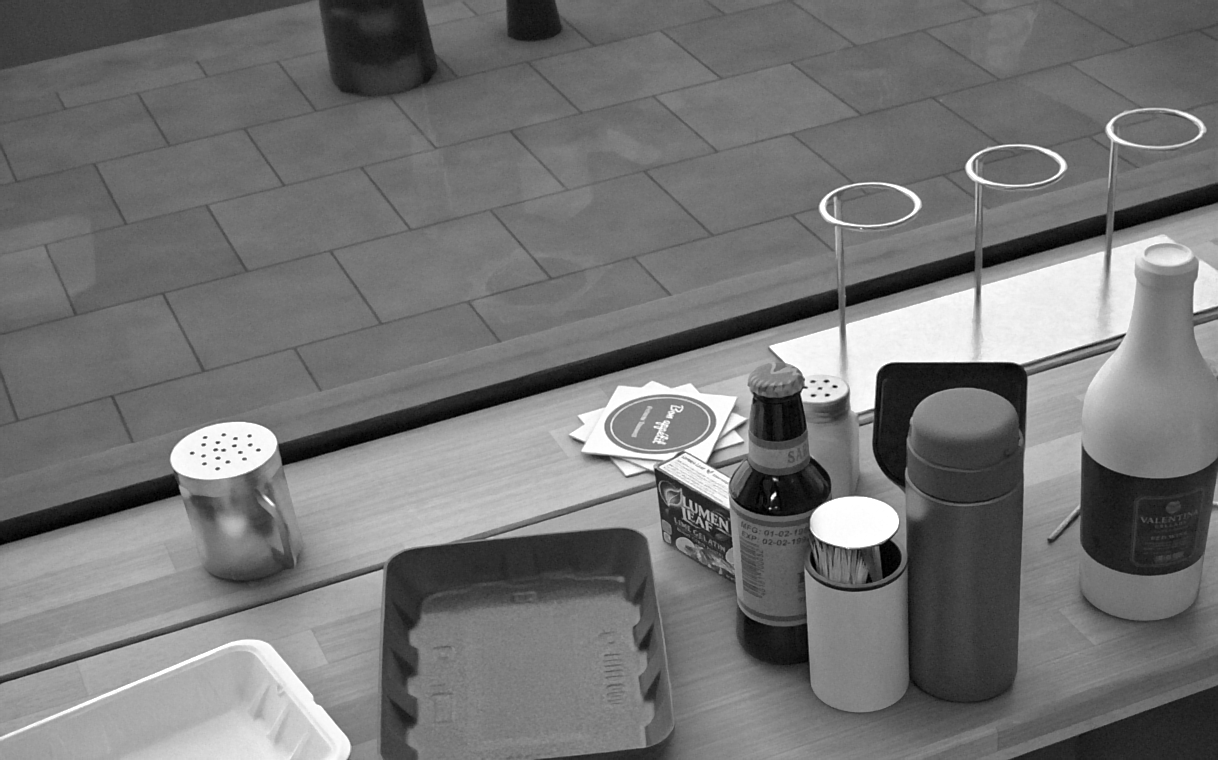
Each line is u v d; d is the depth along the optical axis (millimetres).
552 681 1293
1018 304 1626
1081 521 1288
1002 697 1250
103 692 1324
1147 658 1269
